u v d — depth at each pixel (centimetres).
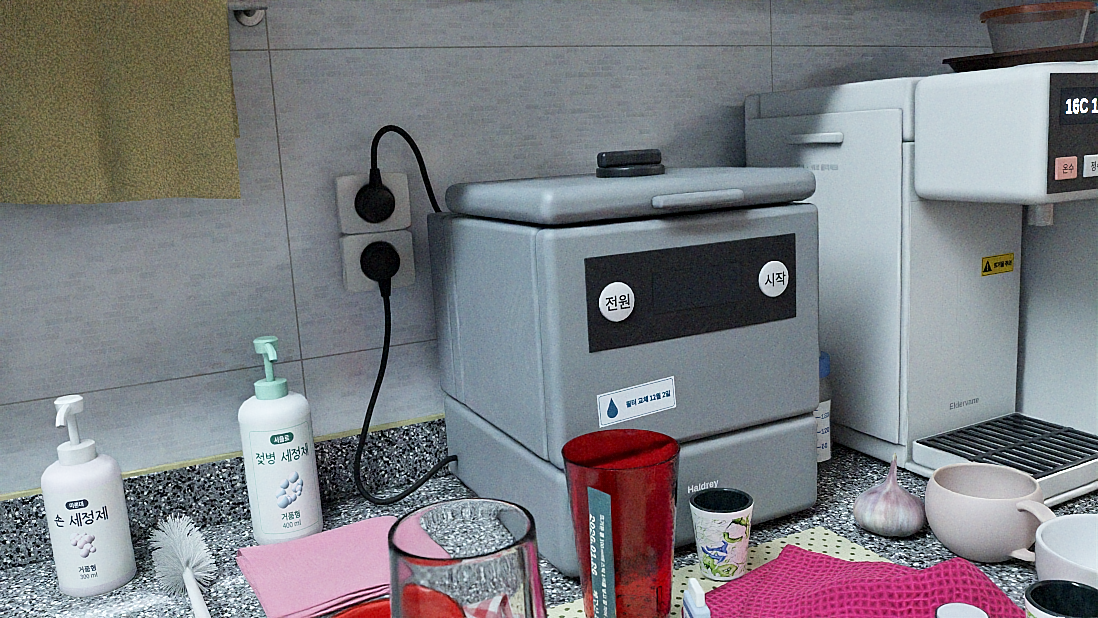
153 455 82.8
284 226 85.3
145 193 73.3
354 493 91.3
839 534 76.1
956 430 89.2
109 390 80.4
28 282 76.3
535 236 66.3
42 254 76.5
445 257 85.5
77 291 78.1
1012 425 90.0
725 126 106.1
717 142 105.9
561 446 66.9
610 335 67.2
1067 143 71.1
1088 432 86.5
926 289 85.8
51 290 77.2
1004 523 66.5
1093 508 77.5
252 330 85.3
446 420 91.4
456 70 90.7
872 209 86.6
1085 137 72.0
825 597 61.5
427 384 93.9
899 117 82.1
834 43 111.7
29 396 77.5
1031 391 95.0
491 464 80.6
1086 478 78.9
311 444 80.9
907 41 117.1
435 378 94.2
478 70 91.7
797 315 75.1
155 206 80.0
